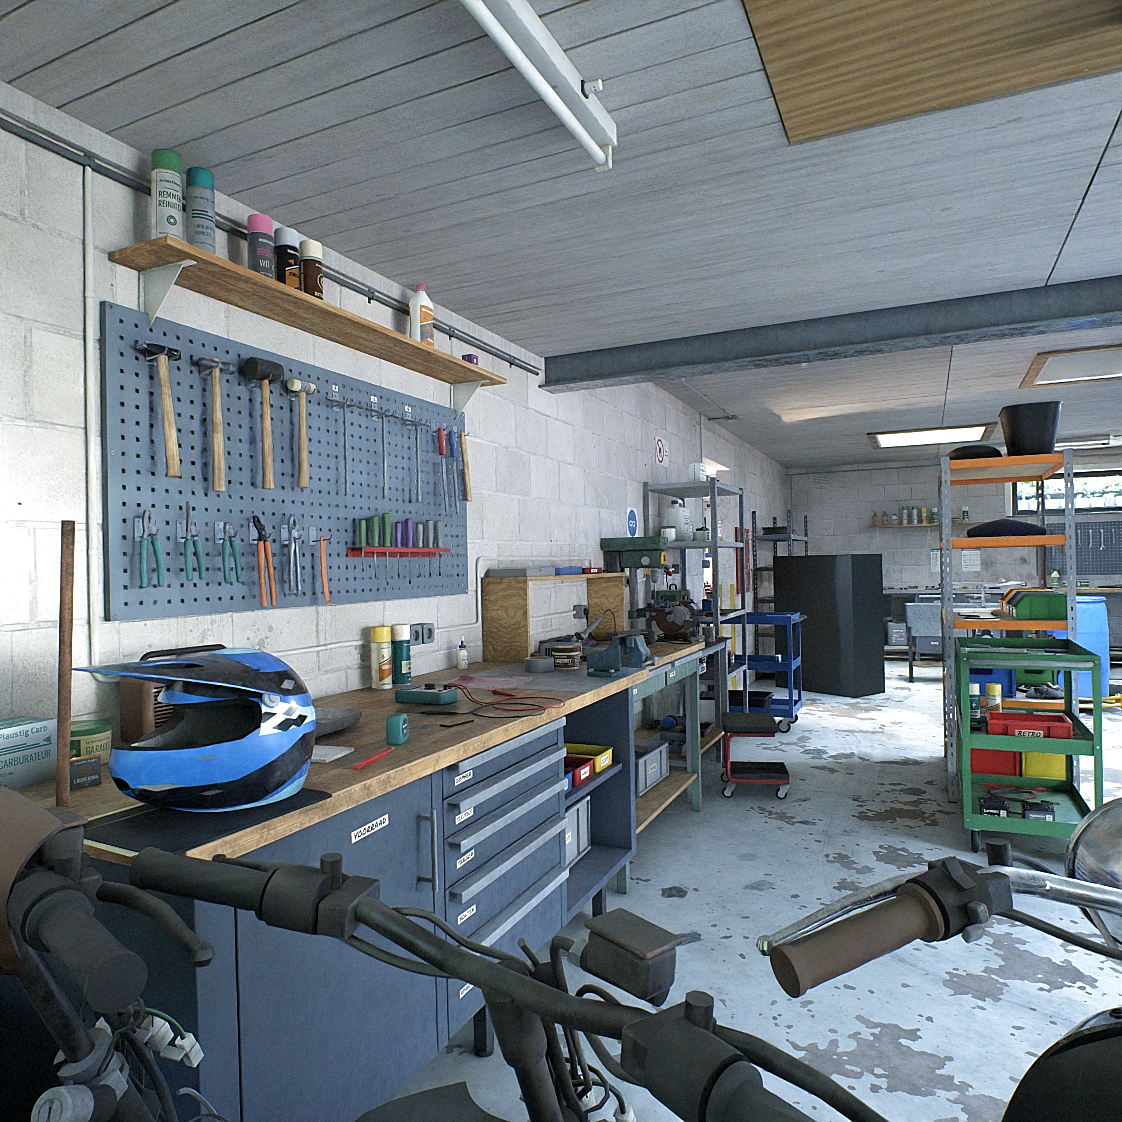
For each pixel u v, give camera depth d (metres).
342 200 2.108
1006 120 1.776
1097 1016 0.756
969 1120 1.732
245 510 2.101
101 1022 0.897
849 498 10.268
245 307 2.116
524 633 3.165
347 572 2.469
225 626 2.060
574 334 3.390
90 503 1.715
